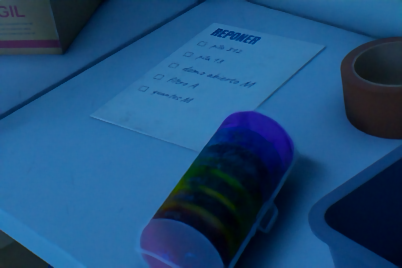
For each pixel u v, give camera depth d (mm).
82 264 806
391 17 1027
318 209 674
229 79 1013
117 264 796
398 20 1021
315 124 914
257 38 1079
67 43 1154
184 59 1070
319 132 902
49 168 940
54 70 1114
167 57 1082
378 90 856
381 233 709
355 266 648
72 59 1129
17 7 1134
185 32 1131
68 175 923
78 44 1159
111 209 863
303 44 1046
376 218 703
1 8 1142
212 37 1102
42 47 1148
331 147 878
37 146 979
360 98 871
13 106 1061
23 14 1135
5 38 1161
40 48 1150
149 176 895
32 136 997
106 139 964
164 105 994
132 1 1235
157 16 1183
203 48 1083
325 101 945
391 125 863
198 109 974
